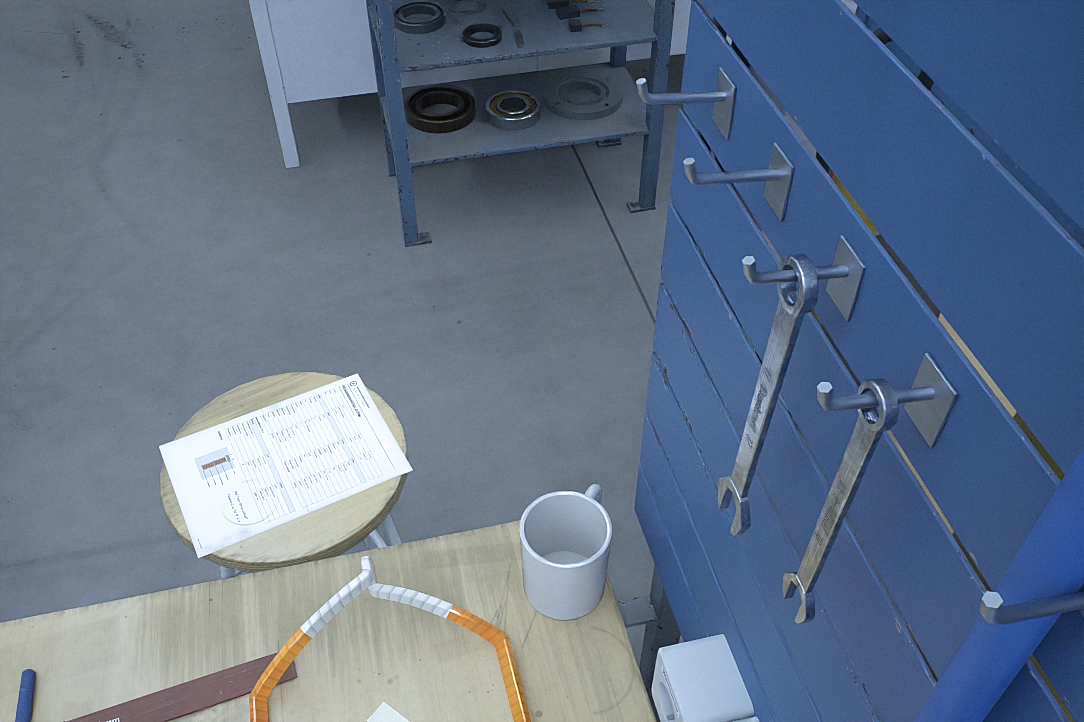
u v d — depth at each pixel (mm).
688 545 809
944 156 376
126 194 2725
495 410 2168
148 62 3226
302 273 2490
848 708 551
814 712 602
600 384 2221
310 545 1273
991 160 350
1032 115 325
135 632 911
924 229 397
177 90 3104
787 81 493
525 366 2261
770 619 649
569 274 2483
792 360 545
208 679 874
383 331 2343
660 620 1028
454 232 2603
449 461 2069
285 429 1409
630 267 2505
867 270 447
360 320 2369
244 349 2302
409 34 2318
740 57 583
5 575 1882
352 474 1352
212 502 1321
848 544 515
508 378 2235
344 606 872
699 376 707
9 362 2276
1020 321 348
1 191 2737
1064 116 310
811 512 555
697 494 761
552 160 2830
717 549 735
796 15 472
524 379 2232
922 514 437
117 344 2316
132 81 3143
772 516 614
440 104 2572
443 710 858
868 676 518
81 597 1848
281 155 2853
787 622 620
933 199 388
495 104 2517
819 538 474
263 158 2843
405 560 964
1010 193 342
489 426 2136
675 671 734
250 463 1366
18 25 3406
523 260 2522
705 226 643
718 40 570
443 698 865
